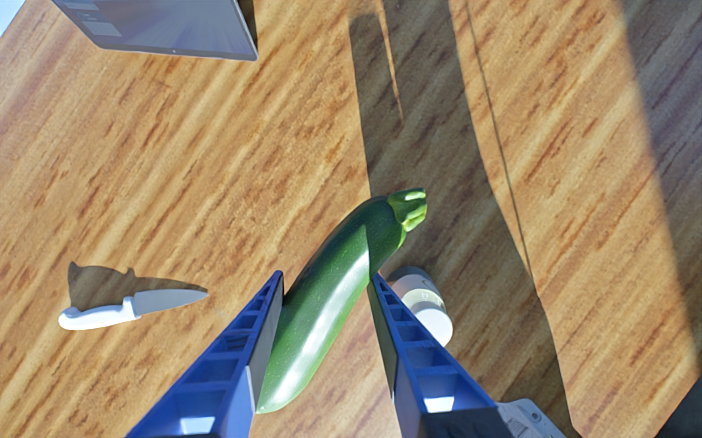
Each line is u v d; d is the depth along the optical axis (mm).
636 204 389
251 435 420
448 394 95
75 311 441
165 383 435
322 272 143
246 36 400
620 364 383
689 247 381
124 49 457
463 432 72
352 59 430
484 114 411
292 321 154
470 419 76
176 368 434
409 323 118
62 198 461
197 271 437
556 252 395
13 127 474
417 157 416
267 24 444
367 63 428
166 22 398
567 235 395
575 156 398
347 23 433
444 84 417
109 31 427
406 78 422
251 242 432
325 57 434
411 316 123
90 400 444
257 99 440
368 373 410
